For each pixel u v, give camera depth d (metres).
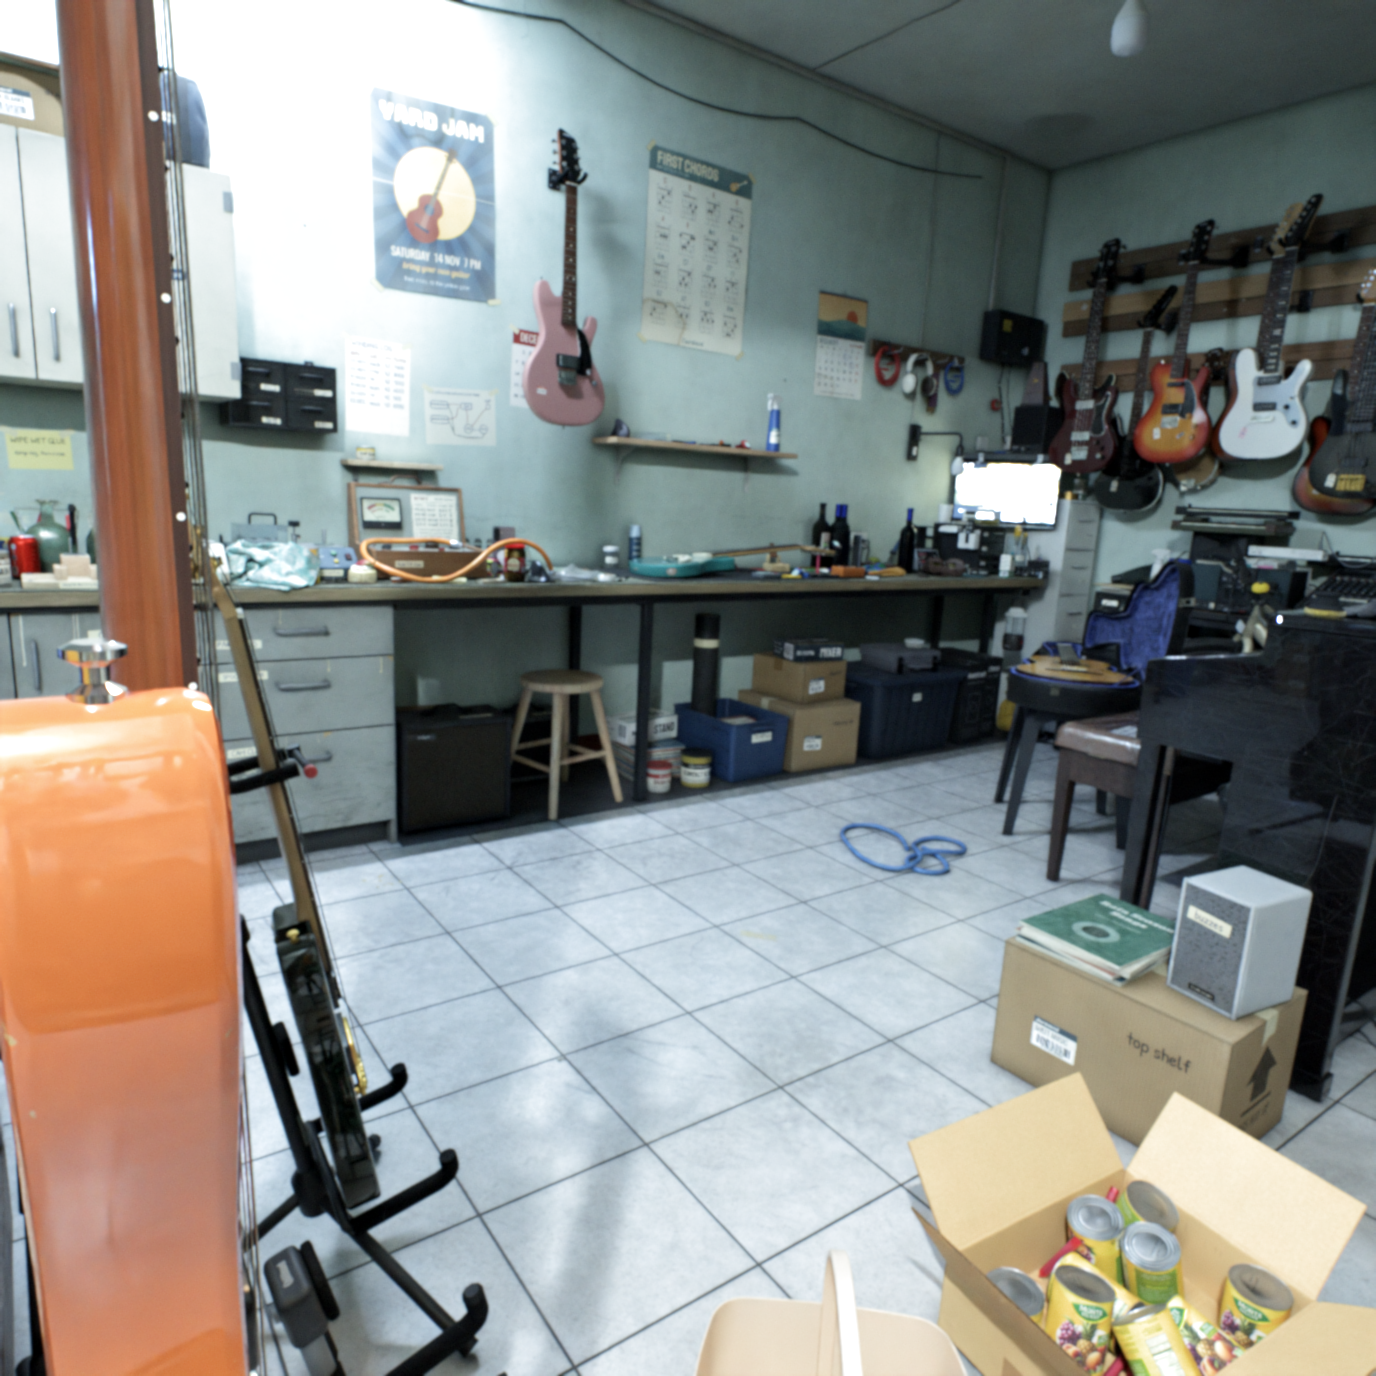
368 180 2.992
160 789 0.190
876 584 3.828
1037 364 4.735
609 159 3.450
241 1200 1.441
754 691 4.092
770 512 4.215
